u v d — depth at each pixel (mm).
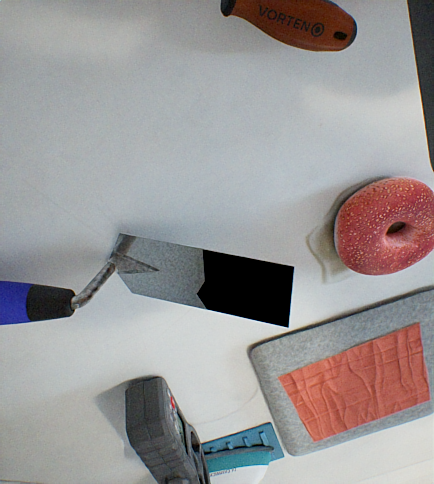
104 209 327
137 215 335
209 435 552
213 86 286
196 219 347
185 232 353
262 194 344
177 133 301
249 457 566
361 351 475
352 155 337
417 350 494
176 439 425
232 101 294
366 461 685
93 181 312
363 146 334
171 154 310
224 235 362
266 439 570
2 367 410
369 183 357
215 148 313
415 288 449
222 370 474
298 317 443
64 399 456
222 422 539
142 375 455
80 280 364
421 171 359
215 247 368
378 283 434
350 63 293
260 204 350
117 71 270
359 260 367
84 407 470
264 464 567
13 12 241
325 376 493
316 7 246
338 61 291
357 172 348
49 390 442
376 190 342
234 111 299
